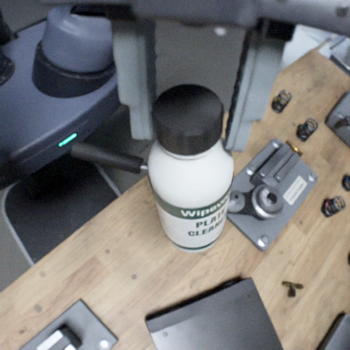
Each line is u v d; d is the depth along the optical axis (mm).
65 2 83
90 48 427
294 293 458
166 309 426
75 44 411
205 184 156
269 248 505
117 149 1562
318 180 598
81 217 1107
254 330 383
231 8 61
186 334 367
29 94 466
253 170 555
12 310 374
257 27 99
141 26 103
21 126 434
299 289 476
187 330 370
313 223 546
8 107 446
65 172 1181
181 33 2141
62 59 428
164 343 355
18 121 437
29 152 431
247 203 495
